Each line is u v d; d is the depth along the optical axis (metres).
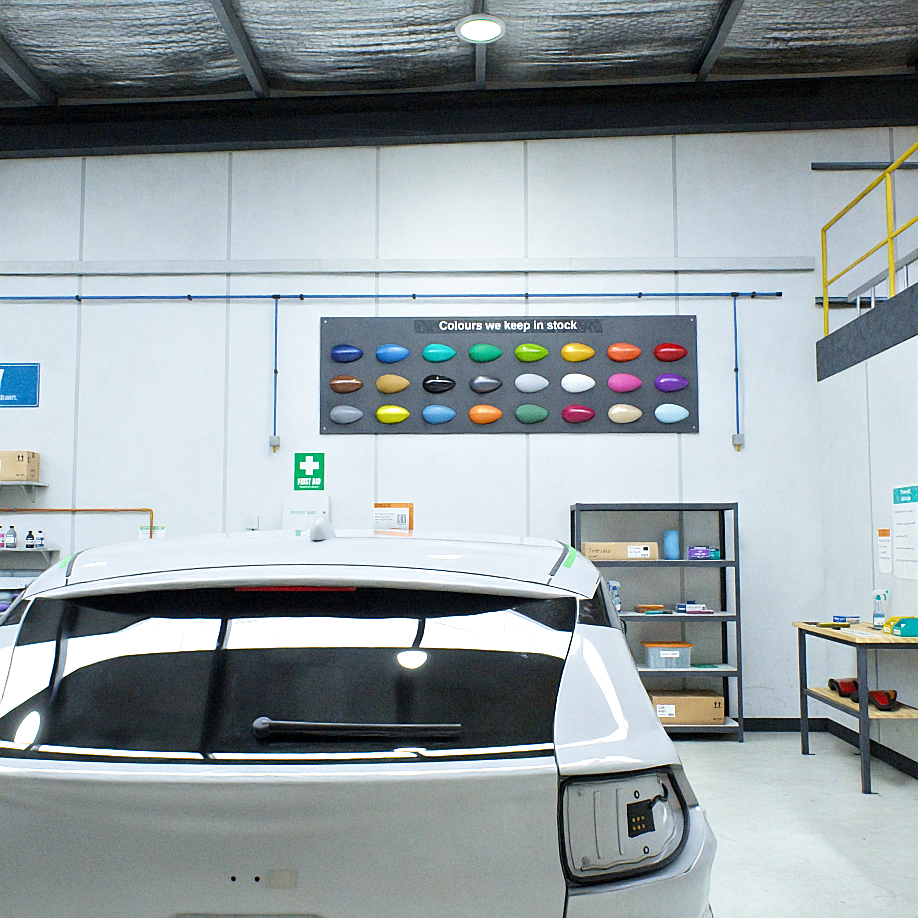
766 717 7.843
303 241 8.200
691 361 8.053
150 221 8.232
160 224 8.228
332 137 8.170
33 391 8.127
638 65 8.045
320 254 8.189
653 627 7.911
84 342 8.159
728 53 7.903
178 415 8.100
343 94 8.294
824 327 7.978
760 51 7.849
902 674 6.460
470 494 8.015
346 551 2.395
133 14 7.029
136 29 7.235
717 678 7.872
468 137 8.143
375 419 8.052
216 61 7.759
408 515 3.630
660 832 1.945
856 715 6.009
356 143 8.192
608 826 1.874
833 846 4.860
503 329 8.095
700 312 8.106
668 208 8.178
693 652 7.891
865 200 8.160
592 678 2.052
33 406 8.117
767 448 8.010
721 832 5.099
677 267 8.077
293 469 8.051
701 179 8.193
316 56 7.689
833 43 7.724
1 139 8.208
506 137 8.168
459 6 7.104
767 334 8.084
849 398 7.362
